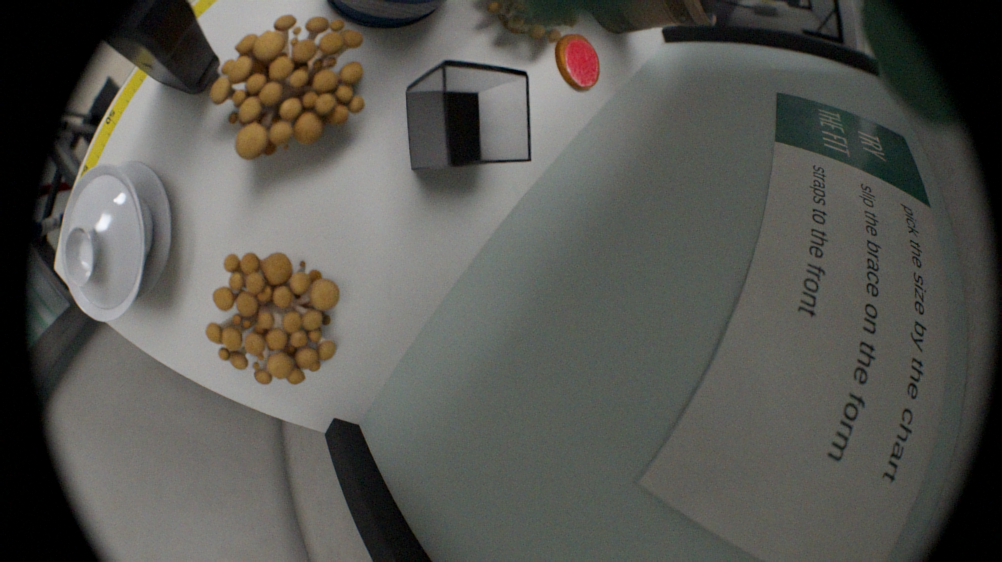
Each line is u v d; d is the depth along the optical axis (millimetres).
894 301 65
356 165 196
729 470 105
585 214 256
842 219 108
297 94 123
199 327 140
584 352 192
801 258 125
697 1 155
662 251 195
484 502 170
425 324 300
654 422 145
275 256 146
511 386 209
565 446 166
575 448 162
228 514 186
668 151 239
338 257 216
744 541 78
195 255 125
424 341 287
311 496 297
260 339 140
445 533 169
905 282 59
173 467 150
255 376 154
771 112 184
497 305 257
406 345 295
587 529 130
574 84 293
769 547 66
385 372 288
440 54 193
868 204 92
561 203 281
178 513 105
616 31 289
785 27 245
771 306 129
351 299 237
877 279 79
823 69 144
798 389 100
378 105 184
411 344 297
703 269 171
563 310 218
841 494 53
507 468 177
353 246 222
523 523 150
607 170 270
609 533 123
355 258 227
